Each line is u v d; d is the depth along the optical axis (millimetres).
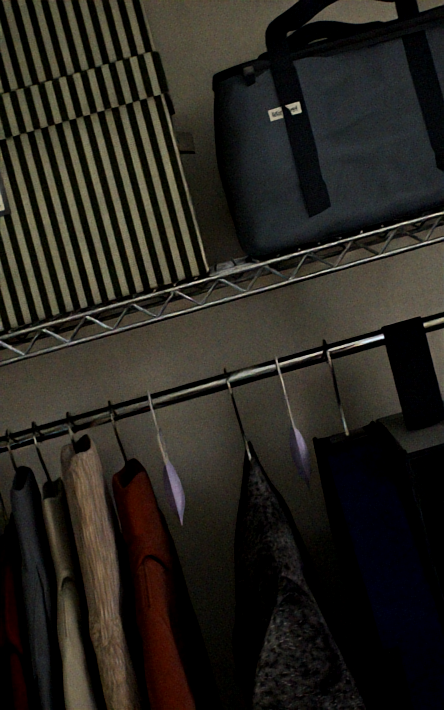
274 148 1886
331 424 2316
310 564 2174
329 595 2335
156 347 2306
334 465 1938
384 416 2316
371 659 1854
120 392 2311
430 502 2181
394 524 1856
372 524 1864
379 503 1885
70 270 1875
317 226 1894
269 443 2318
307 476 2003
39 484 2319
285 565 1809
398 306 2305
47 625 1895
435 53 1897
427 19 1889
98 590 1859
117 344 2306
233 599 2334
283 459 2320
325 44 1892
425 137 1885
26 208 1869
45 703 1809
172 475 2004
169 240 1873
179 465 2319
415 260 2300
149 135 1864
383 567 1816
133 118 1863
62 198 1869
